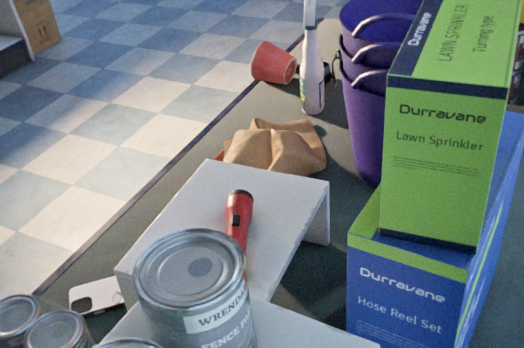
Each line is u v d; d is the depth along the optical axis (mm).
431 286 601
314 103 1396
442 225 571
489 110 481
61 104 2878
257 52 1519
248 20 3558
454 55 516
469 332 790
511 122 764
